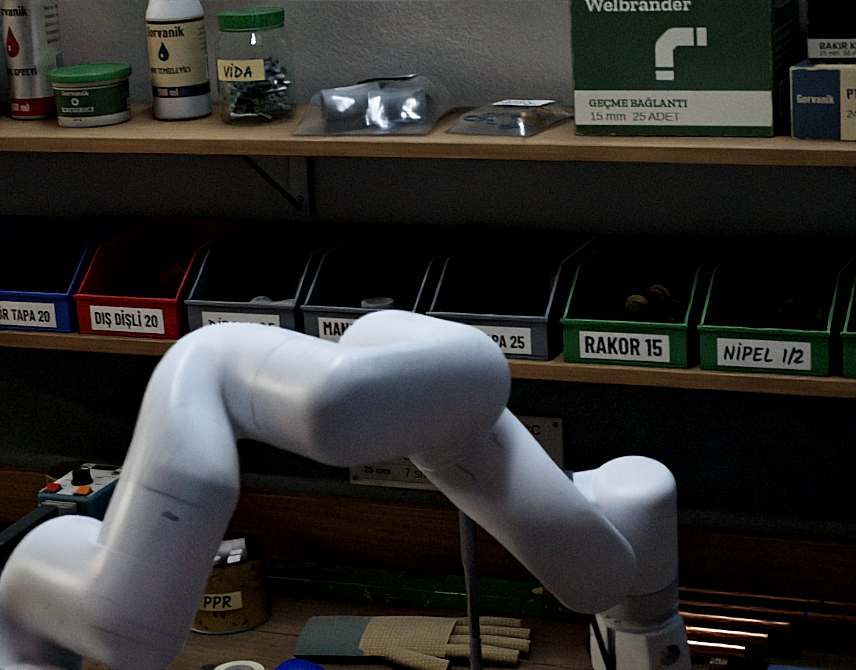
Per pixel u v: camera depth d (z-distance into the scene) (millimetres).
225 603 2293
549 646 2224
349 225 2367
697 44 1981
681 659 1833
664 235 2226
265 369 1473
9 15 2322
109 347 2276
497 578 2387
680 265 2207
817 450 2225
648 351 2044
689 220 2211
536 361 2090
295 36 2329
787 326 2147
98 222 2471
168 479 1435
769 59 1961
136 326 2265
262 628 2315
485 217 2300
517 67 2238
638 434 2300
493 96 2258
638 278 2229
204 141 2162
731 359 2013
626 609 1803
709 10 1968
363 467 2441
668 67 1997
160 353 2253
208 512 1445
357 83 2198
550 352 2093
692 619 2177
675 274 2212
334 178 2358
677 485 2299
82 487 2293
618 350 2056
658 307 2203
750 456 2256
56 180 2502
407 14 2270
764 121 1979
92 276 2311
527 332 2089
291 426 1448
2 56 2484
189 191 2435
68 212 2508
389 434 1465
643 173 2216
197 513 1440
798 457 2235
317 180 2367
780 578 2253
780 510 2260
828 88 1936
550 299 2092
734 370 2015
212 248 2275
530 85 2238
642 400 2287
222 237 2326
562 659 2190
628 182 2225
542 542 1647
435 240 2308
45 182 2509
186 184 2434
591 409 2314
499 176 2281
